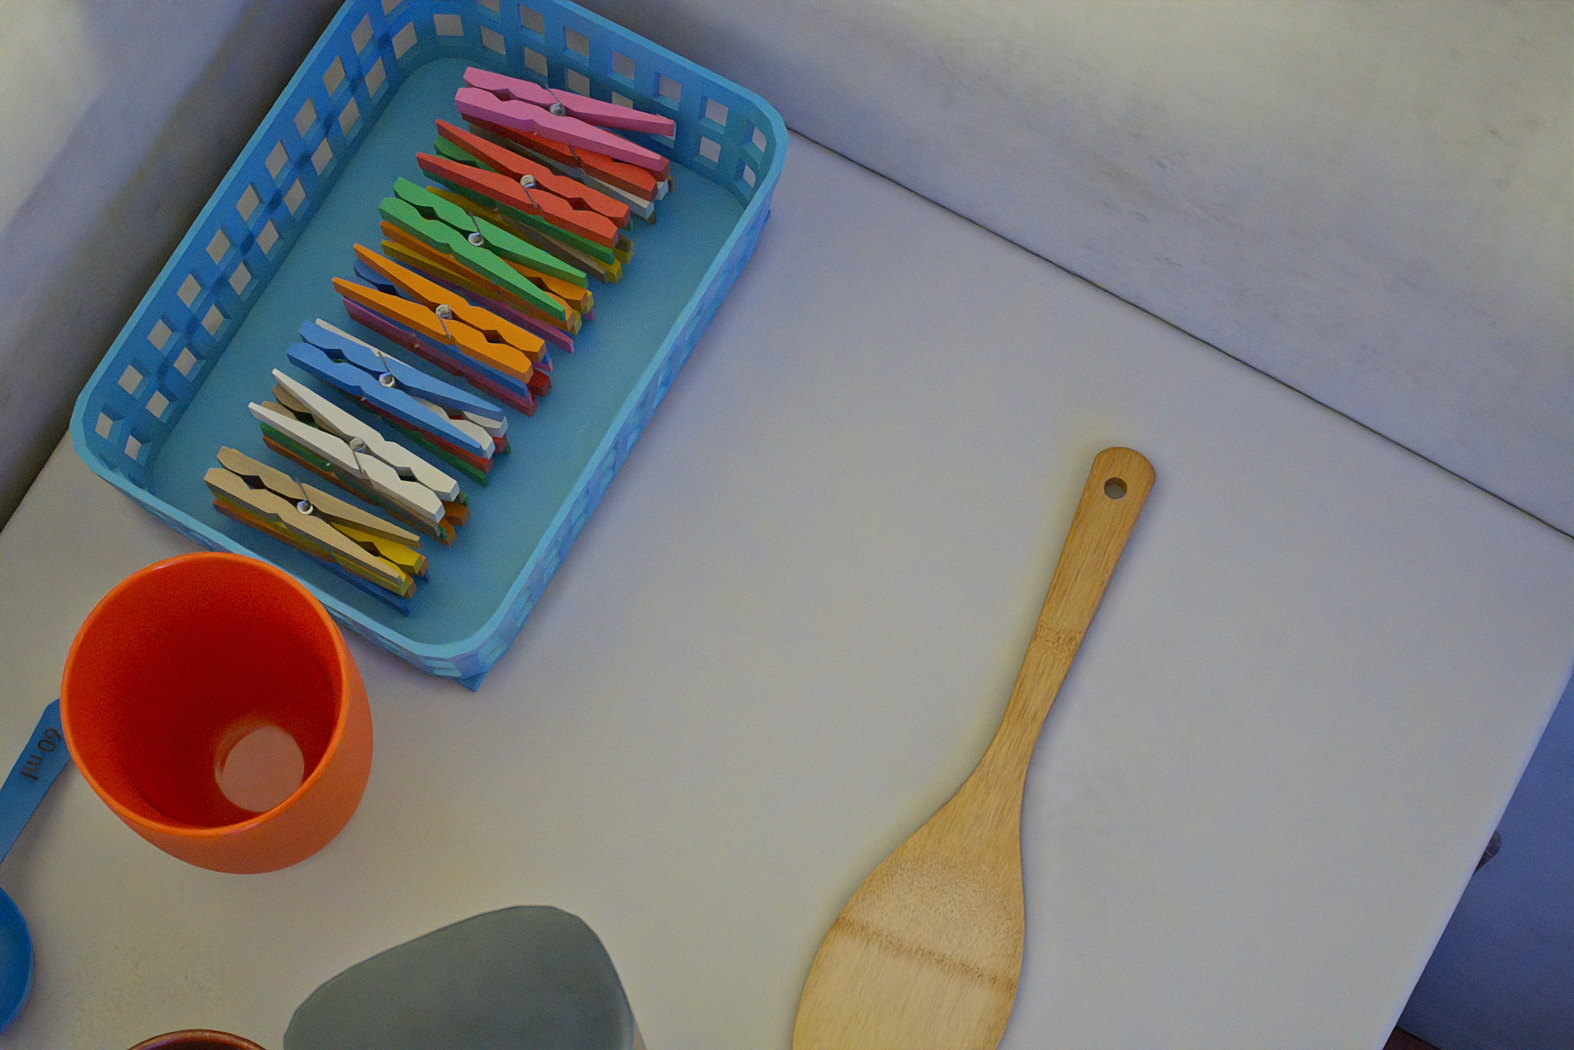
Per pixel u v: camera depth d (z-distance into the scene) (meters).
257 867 0.949
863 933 1.003
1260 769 1.022
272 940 1.007
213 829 0.897
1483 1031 1.737
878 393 1.063
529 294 1.029
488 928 0.756
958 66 0.977
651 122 1.047
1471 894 1.502
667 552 1.046
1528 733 1.024
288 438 1.034
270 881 1.013
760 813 1.019
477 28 1.076
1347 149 0.887
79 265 1.029
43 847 1.017
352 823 1.019
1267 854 1.013
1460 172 0.862
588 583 1.043
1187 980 1.001
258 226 1.046
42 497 1.054
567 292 1.039
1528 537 1.045
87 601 1.043
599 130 1.046
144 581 0.923
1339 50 0.837
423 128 1.090
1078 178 1.005
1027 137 0.998
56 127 0.957
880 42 0.991
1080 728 1.027
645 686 1.033
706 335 1.070
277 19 1.080
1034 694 1.023
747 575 1.044
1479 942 1.573
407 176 1.085
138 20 0.973
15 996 0.997
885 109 1.037
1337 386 1.043
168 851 0.932
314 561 1.041
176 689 0.988
